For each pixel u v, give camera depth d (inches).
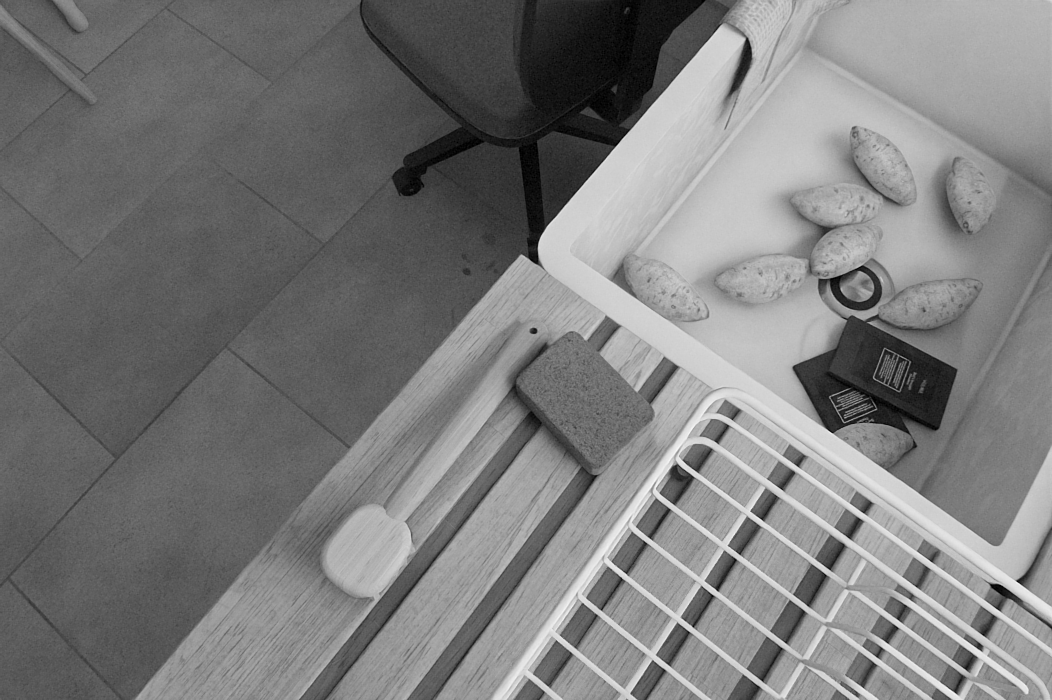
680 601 21.34
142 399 60.35
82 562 55.83
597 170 26.80
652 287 33.20
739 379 24.08
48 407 60.05
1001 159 37.27
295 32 73.48
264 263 64.66
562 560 21.71
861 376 32.86
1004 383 30.78
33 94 70.96
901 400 32.60
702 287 35.15
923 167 37.54
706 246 35.91
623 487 22.45
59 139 69.10
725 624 21.13
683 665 20.75
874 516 22.20
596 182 26.63
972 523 25.11
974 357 34.00
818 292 35.09
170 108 70.28
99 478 58.16
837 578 20.69
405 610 21.21
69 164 68.13
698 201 36.77
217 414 59.96
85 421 59.67
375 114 70.14
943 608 20.39
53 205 66.61
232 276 64.21
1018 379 29.62
